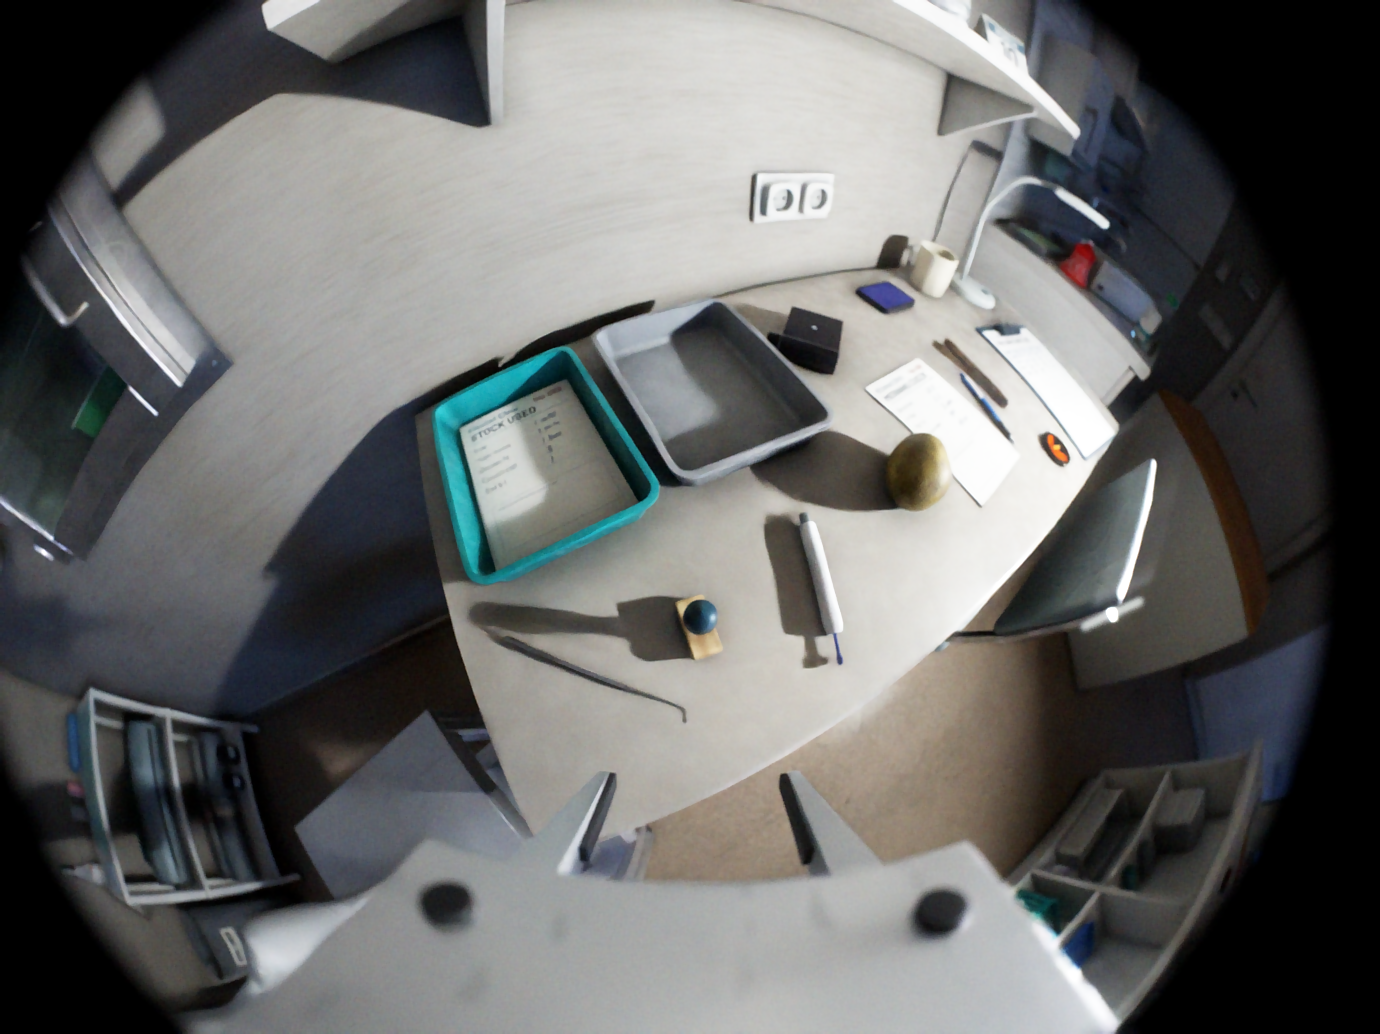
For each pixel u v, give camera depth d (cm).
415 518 66.9
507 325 45.4
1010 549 33.4
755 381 45.0
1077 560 33.4
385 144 19.0
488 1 6.4
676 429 42.4
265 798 81.7
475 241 33.6
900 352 47.3
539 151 27.3
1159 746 53.5
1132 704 68.6
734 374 45.7
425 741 46.6
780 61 21.8
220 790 64.0
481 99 19.4
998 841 64.8
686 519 37.9
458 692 101.9
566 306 47.0
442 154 23.1
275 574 56.0
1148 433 49.2
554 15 13.0
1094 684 71.2
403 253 30.4
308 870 70.7
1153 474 26.2
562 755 29.4
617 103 24.8
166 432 23.8
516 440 42.6
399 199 25.0
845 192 42.9
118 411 14.1
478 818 41.8
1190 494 35.3
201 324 19.9
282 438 38.6
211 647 57.2
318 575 63.7
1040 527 34.0
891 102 27.0
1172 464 41.3
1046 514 34.6
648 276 47.9
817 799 7.4
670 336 49.1
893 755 85.0
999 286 59.1
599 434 42.7
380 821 40.7
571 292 45.4
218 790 63.2
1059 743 73.5
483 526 38.8
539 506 38.6
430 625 103.6
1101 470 72.0
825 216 45.8
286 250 21.6
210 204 11.2
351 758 92.2
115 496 20.6
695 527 37.5
